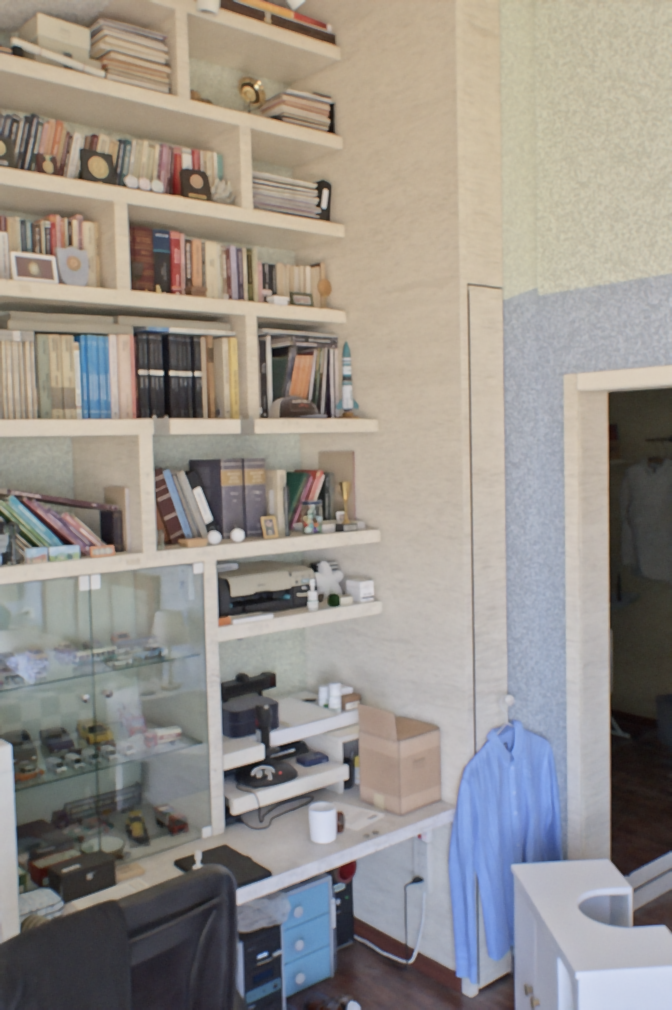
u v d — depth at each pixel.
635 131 3.035
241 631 3.088
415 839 3.378
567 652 3.338
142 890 1.744
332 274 3.587
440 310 3.180
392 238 3.332
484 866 3.208
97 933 1.628
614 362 3.143
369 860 3.621
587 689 3.335
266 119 3.280
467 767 3.180
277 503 3.359
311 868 2.832
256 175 3.308
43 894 2.558
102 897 2.642
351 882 3.596
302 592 3.367
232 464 3.222
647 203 3.018
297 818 3.175
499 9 3.189
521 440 3.325
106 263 2.990
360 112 3.419
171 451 3.428
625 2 3.036
